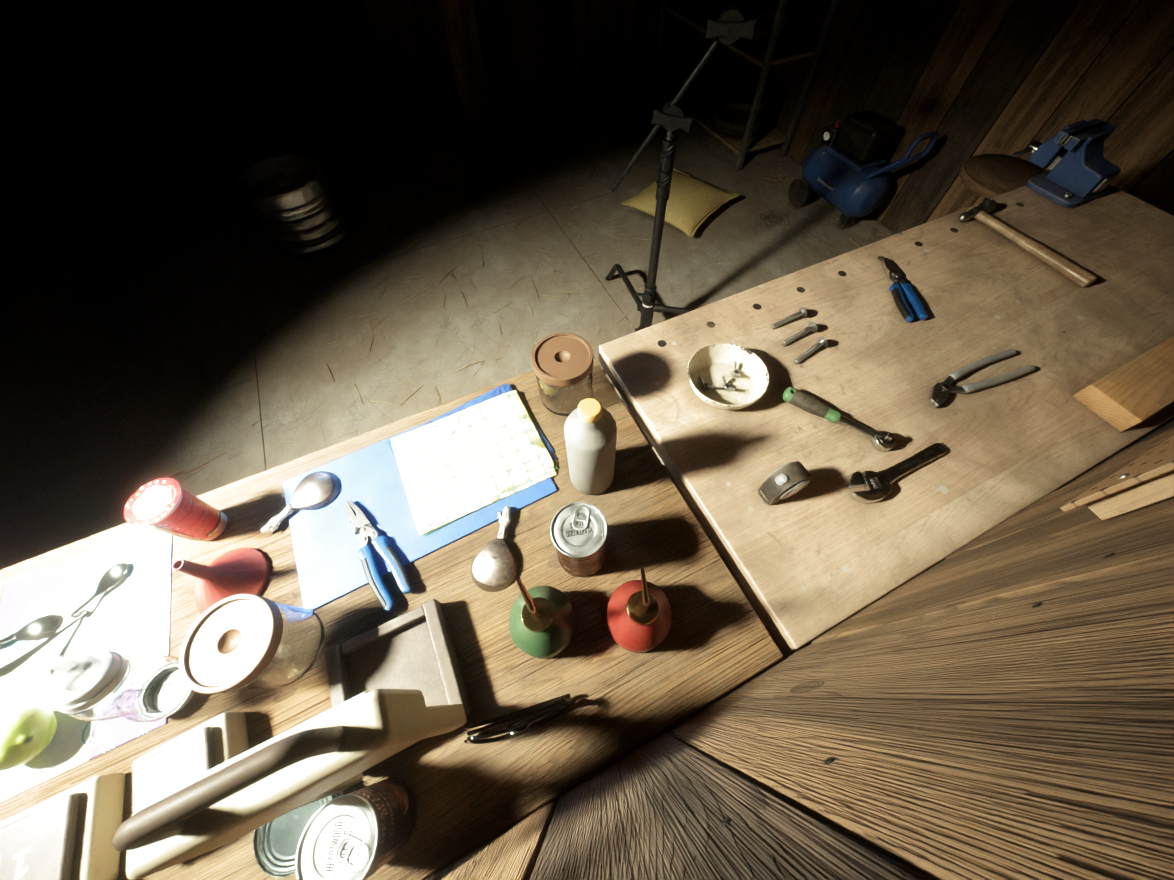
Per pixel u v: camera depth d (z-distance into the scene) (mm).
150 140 3139
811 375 853
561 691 581
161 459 1768
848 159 2274
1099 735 134
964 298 961
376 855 420
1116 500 349
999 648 239
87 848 474
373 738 311
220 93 3530
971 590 388
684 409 815
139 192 2789
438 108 2954
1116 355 871
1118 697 146
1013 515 703
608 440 592
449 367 2003
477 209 2649
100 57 3946
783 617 625
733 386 837
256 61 3859
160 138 3153
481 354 2042
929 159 2188
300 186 2150
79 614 628
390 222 2590
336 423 1849
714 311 948
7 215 2672
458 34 2707
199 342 2102
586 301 2220
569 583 653
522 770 537
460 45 2752
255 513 717
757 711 404
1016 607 288
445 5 2580
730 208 2625
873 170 2241
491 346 2067
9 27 4308
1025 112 1813
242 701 579
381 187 2787
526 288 2276
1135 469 353
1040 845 109
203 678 492
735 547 678
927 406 812
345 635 619
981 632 278
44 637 617
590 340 2080
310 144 3084
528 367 1998
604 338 2086
